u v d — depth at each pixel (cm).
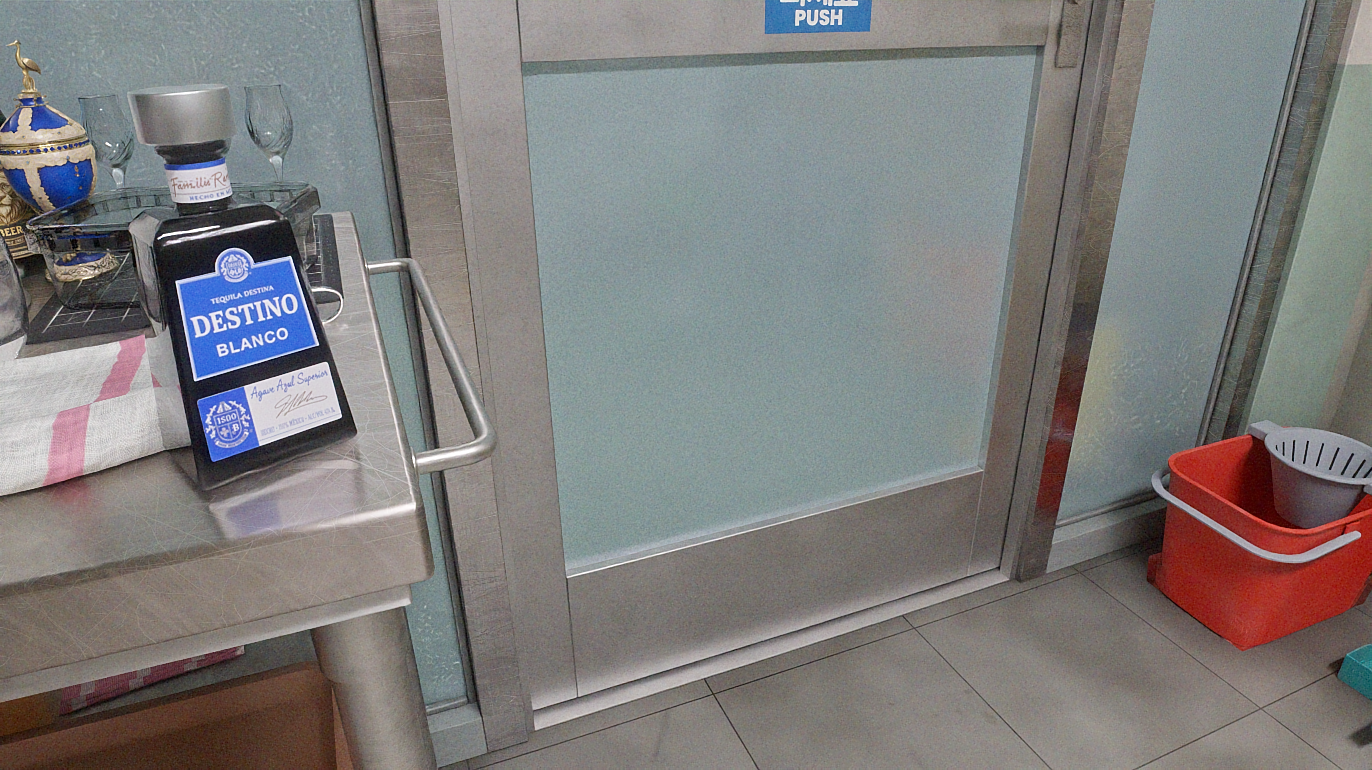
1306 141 150.6
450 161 95.0
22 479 39.4
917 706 138.2
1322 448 159.7
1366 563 149.4
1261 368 169.7
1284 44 149.6
